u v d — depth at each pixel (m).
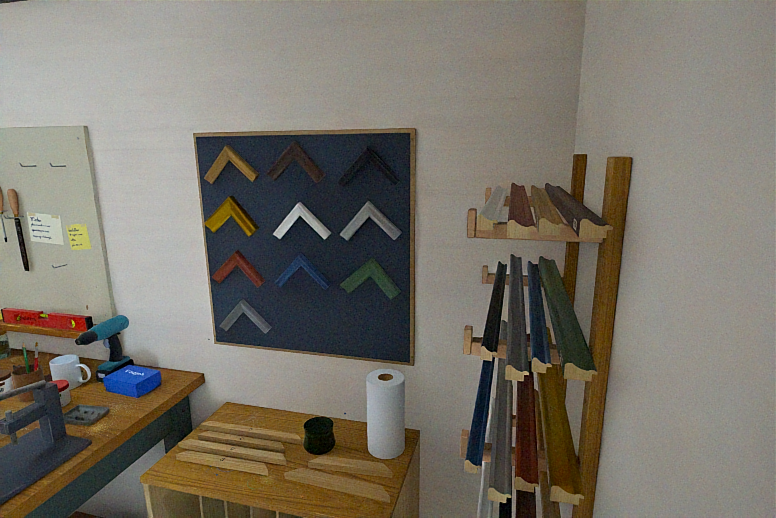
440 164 1.279
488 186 1.259
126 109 1.498
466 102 1.225
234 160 1.404
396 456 1.346
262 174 1.407
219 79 1.392
